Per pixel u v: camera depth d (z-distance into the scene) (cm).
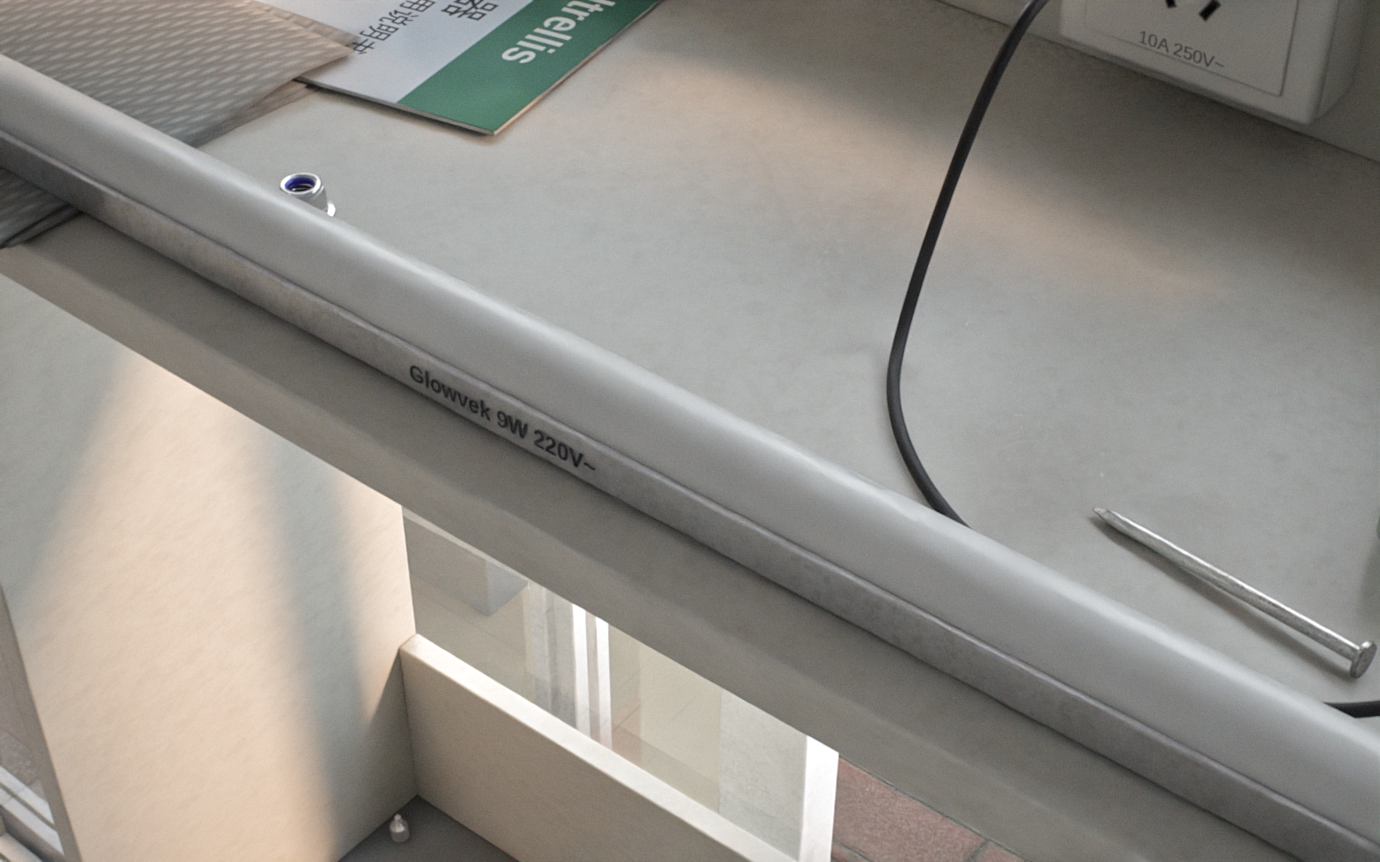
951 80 65.5
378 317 51.7
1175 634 42.1
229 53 65.1
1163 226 59.1
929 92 64.9
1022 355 54.2
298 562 105.3
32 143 58.7
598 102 64.2
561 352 49.1
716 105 64.1
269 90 63.5
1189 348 54.5
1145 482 50.2
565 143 62.3
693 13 68.8
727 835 105.3
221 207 54.3
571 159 61.6
